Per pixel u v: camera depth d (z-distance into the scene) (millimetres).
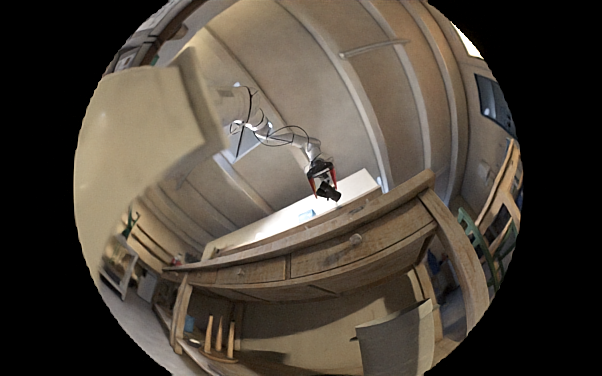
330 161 695
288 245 474
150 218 2463
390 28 657
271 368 312
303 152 1865
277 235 1279
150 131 56
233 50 1090
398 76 1244
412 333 125
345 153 2019
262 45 1102
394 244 307
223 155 1994
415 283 513
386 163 1874
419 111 1469
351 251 369
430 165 1864
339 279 461
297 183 2325
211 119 113
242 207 2634
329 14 775
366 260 323
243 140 2071
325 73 1363
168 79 61
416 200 338
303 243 460
